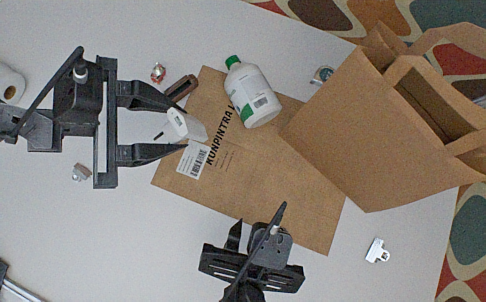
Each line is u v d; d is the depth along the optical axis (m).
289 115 0.664
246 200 0.625
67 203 0.628
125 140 0.656
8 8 0.734
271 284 0.449
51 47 0.704
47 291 0.591
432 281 0.590
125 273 0.600
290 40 0.707
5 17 0.728
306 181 0.634
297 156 0.645
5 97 0.637
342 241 0.612
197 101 0.670
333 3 0.618
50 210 0.625
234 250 0.455
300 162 0.642
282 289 0.451
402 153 0.413
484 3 0.486
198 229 0.617
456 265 0.564
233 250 0.454
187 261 0.605
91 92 0.250
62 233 0.616
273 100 0.588
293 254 0.607
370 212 0.599
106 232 0.616
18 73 0.630
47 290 0.592
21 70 0.692
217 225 0.619
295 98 0.676
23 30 0.716
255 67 0.605
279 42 0.705
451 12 0.502
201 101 0.670
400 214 0.623
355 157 0.508
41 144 0.311
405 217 0.621
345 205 0.627
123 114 0.668
